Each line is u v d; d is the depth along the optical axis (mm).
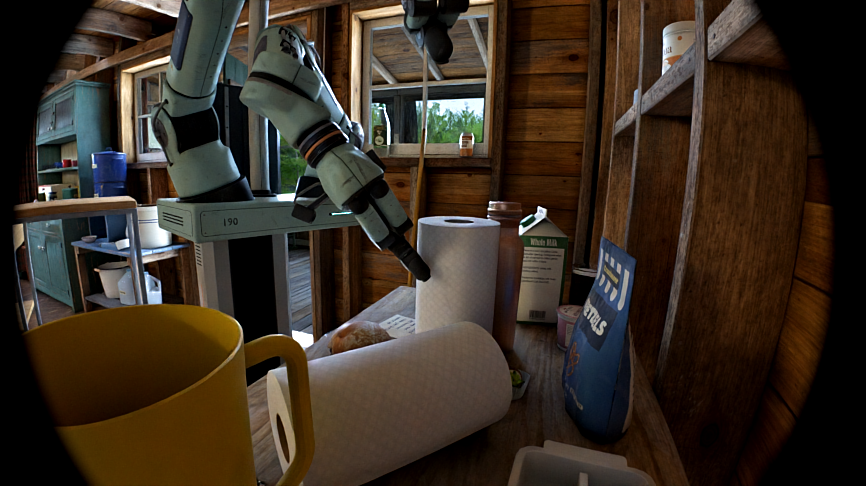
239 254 1079
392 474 349
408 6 296
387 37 3394
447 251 487
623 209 1183
